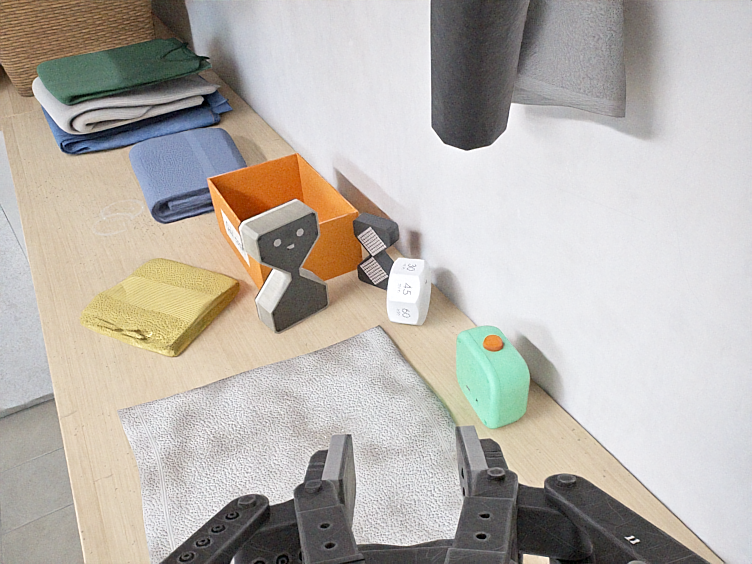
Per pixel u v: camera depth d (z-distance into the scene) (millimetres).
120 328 795
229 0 1251
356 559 142
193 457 650
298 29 984
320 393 706
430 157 750
